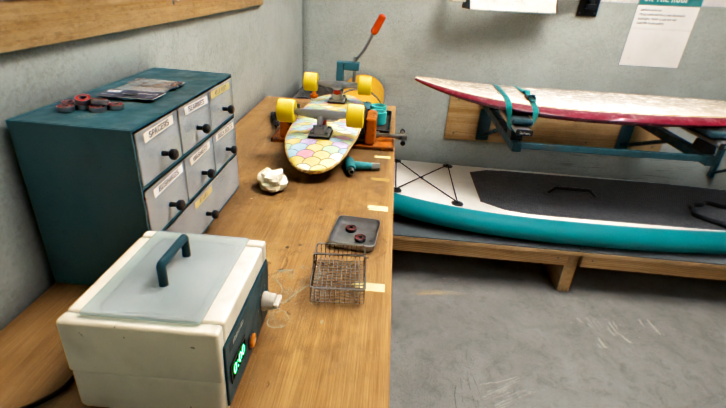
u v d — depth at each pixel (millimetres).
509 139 2031
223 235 874
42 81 673
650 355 1936
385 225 947
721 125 1911
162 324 463
